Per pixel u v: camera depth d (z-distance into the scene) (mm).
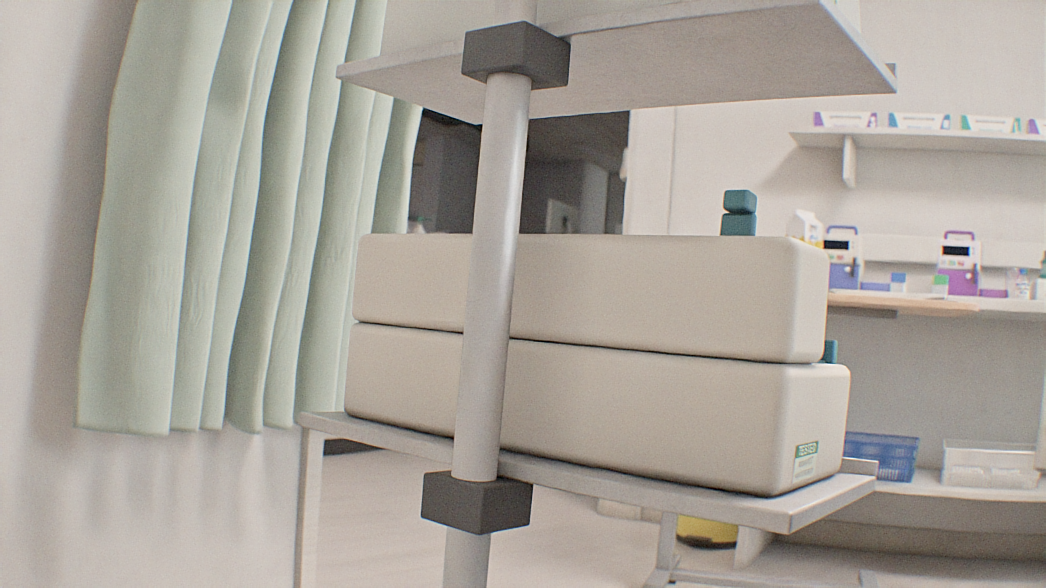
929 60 2825
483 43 530
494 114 527
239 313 1323
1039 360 2539
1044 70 2583
